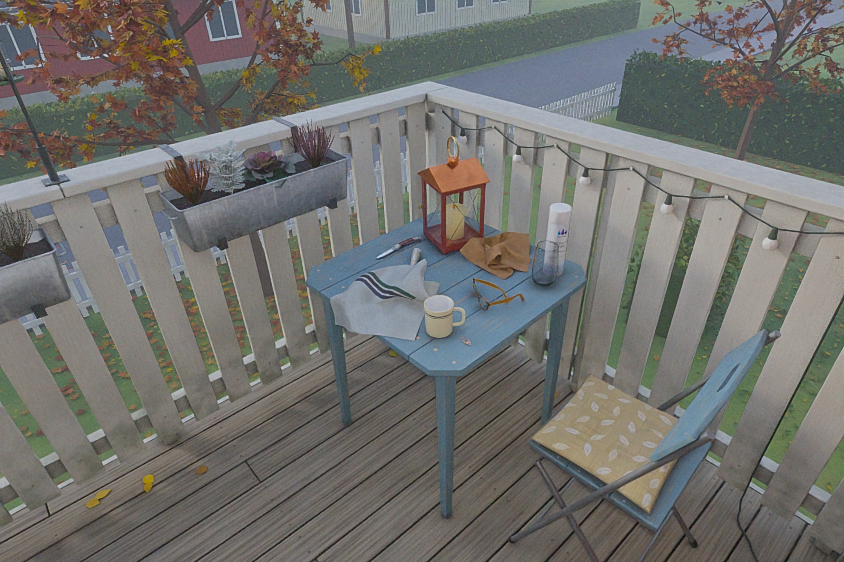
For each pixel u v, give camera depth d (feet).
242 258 6.343
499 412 7.116
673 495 4.387
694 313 5.446
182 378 6.461
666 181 5.124
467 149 7.039
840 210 4.082
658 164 5.044
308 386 7.603
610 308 6.253
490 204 7.115
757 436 5.447
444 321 4.687
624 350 6.340
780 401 5.115
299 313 7.286
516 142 6.355
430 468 6.430
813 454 5.072
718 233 4.937
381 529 5.778
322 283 5.580
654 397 6.272
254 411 7.234
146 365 6.072
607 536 5.652
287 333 7.288
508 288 5.423
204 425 7.049
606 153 5.503
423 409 7.191
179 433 6.947
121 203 5.194
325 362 8.016
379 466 6.451
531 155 6.259
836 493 5.049
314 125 6.186
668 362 5.926
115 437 6.180
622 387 6.595
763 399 5.240
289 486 6.250
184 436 6.904
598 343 6.613
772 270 4.701
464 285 5.487
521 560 5.462
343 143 6.722
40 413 5.493
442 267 5.784
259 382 7.712
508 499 6.042
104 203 5.199
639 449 4.592
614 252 5.902
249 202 5.360
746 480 5.753
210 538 5.739
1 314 4.312
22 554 5.640
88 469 6.115
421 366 4.524
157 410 6.409
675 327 5.682
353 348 8.299
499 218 7.109
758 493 6.030
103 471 6.255
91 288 5.329
